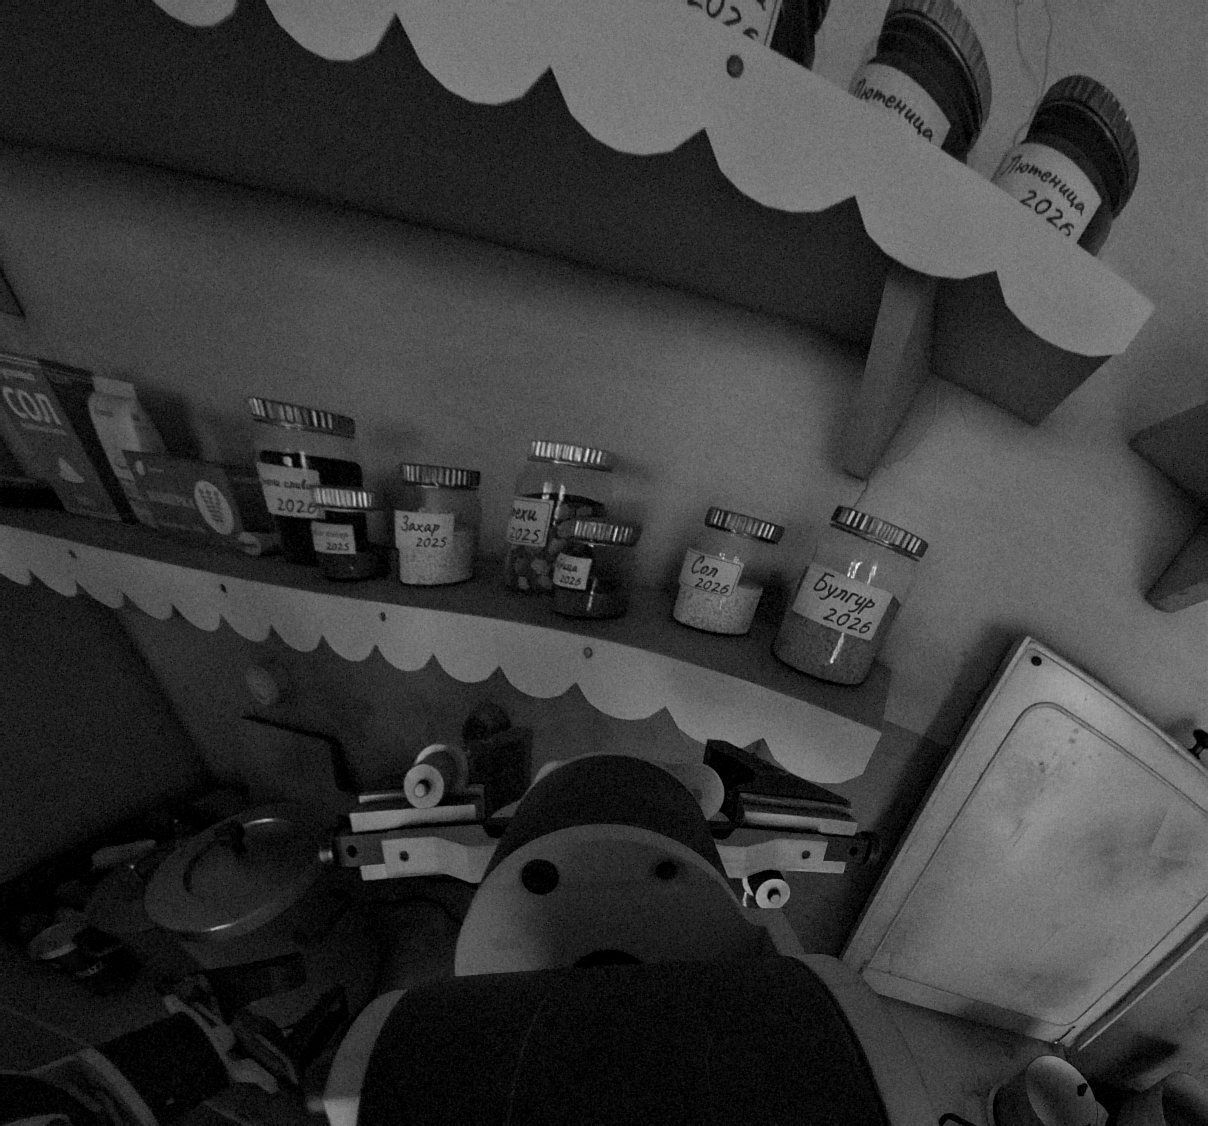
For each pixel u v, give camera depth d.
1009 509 0.302
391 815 0.066
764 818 0.135
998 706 0.435
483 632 0.181
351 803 0.358
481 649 0.190
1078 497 0.287
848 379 0.193
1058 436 0.238
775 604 0.365
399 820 0.068
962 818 0.534
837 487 0.280
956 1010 0.798
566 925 0.060
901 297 0.085
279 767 0.265
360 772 0.361
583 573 0.191
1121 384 0.187
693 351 0.147
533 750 0.434
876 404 0.172
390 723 0.331
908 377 0.162
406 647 0.162
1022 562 0.344
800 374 0.184
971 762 0.482
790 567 0.338
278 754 0.255
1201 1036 1.005
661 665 0.237
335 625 0.121
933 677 0.438
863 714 0.299
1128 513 0.293
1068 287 0.067
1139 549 0.321
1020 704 0.433
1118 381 0.185
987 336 0.123
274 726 0.233
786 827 0.141
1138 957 0.725
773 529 0.239
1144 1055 1.052
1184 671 0.419
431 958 0.406
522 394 0.127
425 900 0.470
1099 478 0.268
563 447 0.138
